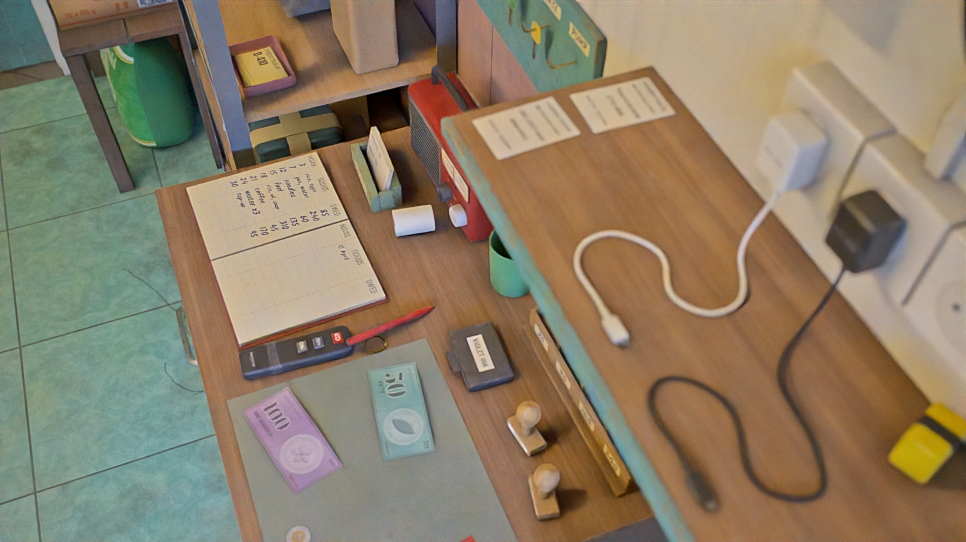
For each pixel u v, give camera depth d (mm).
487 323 1233
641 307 718
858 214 596
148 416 2019
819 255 748
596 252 754
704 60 825
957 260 565
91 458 1952
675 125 856
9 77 2754
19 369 2092
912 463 617
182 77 2504
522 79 1273
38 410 2024
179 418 2017
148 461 1949
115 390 2060
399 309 1265
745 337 701
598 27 1006
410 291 1286
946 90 575
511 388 1186
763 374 680
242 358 1189
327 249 1322
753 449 640
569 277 736
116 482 1917
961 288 568
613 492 1094
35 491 1903
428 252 1333
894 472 630
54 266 2288
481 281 1300
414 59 1556
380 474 1103
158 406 2036
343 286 1279
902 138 615
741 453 634
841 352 694
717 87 818
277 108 1469
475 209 1280
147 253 2320
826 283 737
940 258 578
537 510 1063
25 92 2711
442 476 1103
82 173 2499
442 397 1174
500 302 1276
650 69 909
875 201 602
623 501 1088
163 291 2243
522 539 1056
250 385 1182
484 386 1179
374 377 1190
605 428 1100
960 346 583
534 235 765
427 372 1198
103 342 2144
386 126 1984
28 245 2330
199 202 1377
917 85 596
